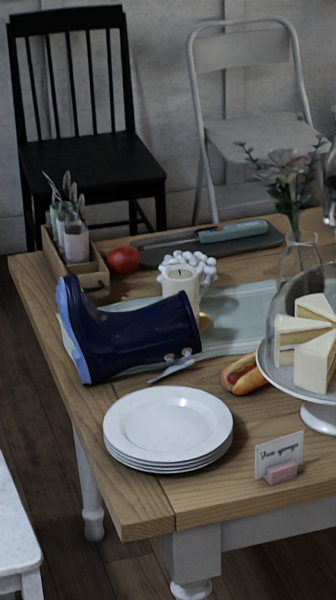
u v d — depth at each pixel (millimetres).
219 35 4019
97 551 2849
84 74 4062
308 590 2707
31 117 4077
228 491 1830
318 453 1908
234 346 2204
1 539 2200
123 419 1945
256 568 2778
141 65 4106
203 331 2238
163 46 4097
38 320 2317
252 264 2496
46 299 2391
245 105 4290
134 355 2083
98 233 4339
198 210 4260
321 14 4212
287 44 4093
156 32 4067
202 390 2081
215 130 4022
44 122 4099
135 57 4087
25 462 3173
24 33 3842
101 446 1944
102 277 2327
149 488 1842
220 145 3900
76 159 3833
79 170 3751
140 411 1976
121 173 3718
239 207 4090
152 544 2865
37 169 3770
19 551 2169
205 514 1806
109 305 2357
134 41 4059
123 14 3888
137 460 1851
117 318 2076
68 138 4001
